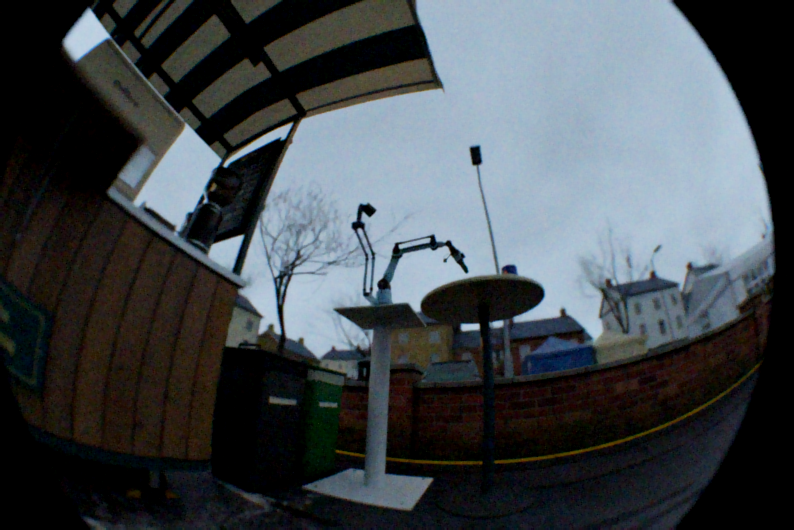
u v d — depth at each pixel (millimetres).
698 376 1017
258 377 1040
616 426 1265
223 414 1015
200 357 754
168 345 646
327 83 1367
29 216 225
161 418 550
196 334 757
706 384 927
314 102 1526
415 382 2025
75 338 355
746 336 726
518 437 1559
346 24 990
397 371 2090
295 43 1123
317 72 1299
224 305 898
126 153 381
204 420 698
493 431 1036
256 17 961
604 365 1506
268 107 1604
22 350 168
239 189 1388
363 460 1684
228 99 1500
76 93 199
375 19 951
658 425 1070
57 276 323
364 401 2113
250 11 920
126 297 535
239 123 1690
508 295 1216
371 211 1494
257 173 1388
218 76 1327
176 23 877
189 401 666
